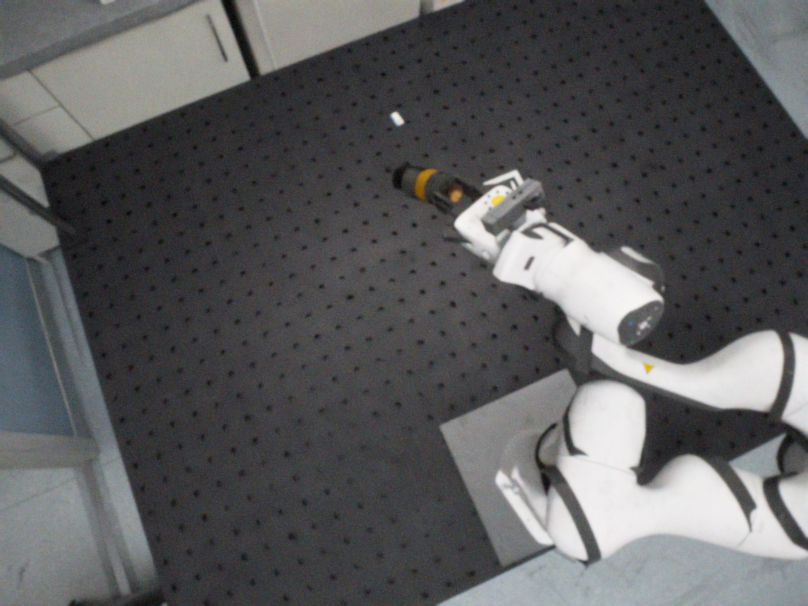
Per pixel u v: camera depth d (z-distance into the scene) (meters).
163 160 1.299
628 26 1.370
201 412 1.140
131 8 1.227
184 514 1.088
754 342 0.693
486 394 1.137
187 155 1.300
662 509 0.690
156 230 1.251
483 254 0.768
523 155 1.279
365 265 1.217
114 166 1.298
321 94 1.336
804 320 1.161
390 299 1.195
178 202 1.268
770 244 1.208
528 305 1.184
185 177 1.285
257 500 1.092
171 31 1.341
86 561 1.761
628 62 1.342
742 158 1.266
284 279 1.213
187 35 1.373
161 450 1.122
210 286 1.212
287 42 1.563
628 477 0.714
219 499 1.094
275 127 1.314
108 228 1.255
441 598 1.037
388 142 1.296
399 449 1.112
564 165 1.270
